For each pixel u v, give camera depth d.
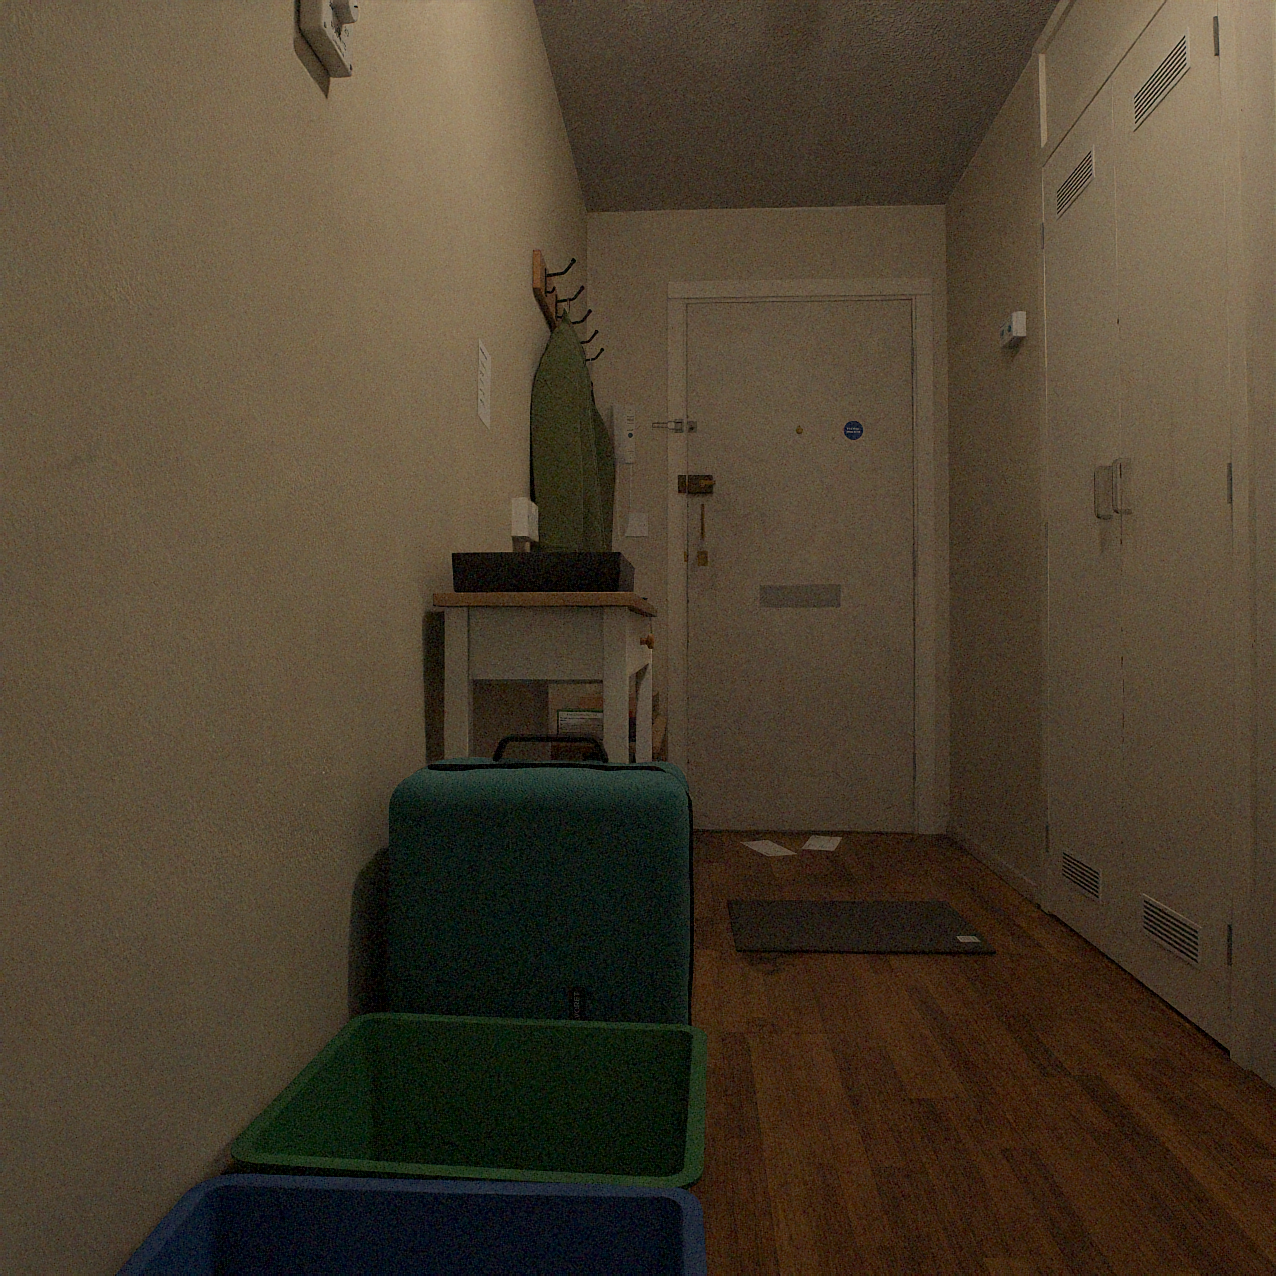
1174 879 1.772
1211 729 1.647
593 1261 0.710
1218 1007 1.611
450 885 1.086
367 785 1.152
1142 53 1.869
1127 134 1.946
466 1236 0.713
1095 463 2.135
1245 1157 1.265
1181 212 1.733
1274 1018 1.466
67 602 0.593
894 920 2.352
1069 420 2.284
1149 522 1.878
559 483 2.275
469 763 1.224
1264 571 1.506
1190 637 1.720
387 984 1.107
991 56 2.531
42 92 0.561
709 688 3.478
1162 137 1.798
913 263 3.445
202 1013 0.756
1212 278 1.632
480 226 1.758
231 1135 0.800
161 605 0.702
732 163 3.145
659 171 3.202
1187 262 1.716
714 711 3.476
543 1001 1.079
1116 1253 1.070
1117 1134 1.336
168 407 0.710
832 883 2.743
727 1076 1.535
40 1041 0.563
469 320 1.675
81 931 0.604
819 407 3.463
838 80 2.657
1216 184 1.611
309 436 0.976
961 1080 1.513
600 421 2.855
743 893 2.640
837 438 3.458
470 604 1.376
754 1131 1.361
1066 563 2.308
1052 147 2.362
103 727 0.630
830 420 3.460
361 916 1.128
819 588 3.450
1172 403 1.781
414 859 1.089
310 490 0.980
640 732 2.164
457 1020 1.044
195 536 0.750
